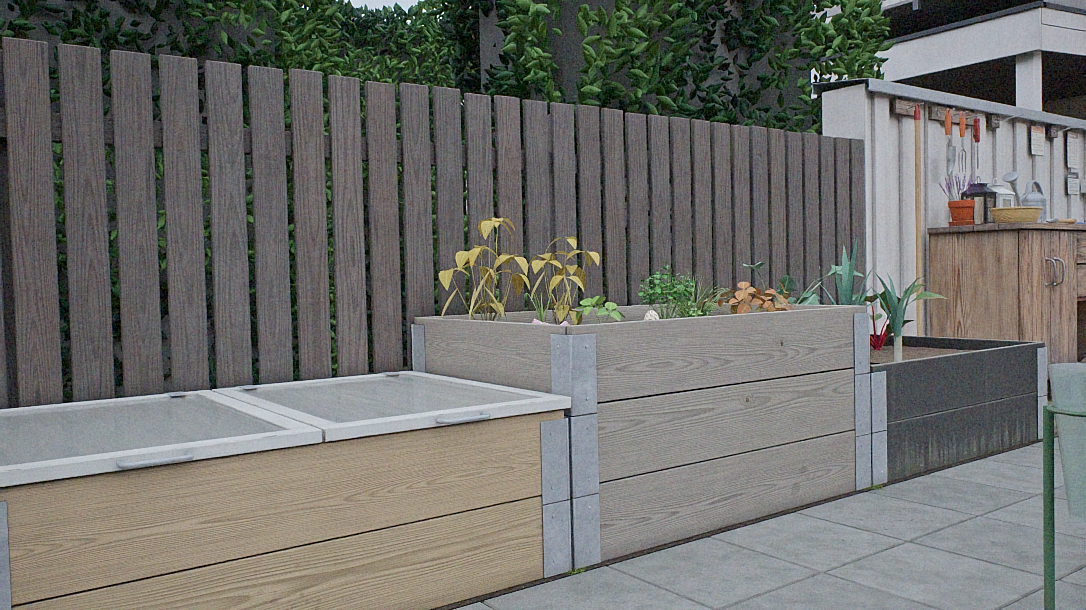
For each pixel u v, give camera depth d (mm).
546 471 1977
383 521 1740
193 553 1524
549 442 1981
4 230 2094
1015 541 2164
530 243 2949
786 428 2487
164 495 1495
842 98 4169
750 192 3635
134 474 1466
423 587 1797
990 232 4129
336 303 2546
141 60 2219
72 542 1412
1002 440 3236
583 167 3081
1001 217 4142
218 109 2334
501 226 2878
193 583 1526
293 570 1633
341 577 1690
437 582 1817
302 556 1643
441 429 1816
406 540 1773
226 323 2354
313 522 1653
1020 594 1818
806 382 2538
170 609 1504
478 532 1875
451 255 2767
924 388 2913
